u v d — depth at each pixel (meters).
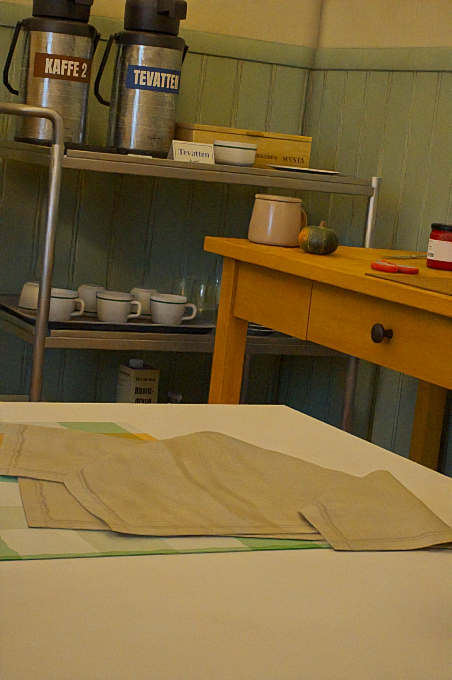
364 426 3.262
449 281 2.243
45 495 0.712
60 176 2.693
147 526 0.673
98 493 0.722
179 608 0.571
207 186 3.435
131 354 3.421
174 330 2.966
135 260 3.382
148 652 0.519
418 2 3.128
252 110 3.455
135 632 0.539
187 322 3.132
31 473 0.738
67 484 0.729
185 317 3.037
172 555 0.642
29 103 2.962
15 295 3.208
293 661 0.526
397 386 3.150
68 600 0.566
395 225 3.176
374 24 3.281
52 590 0.576
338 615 0.584
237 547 0.662
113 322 2.891
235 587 0.606
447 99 3.019
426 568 0.665
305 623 0.570
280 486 0.783
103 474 0.743
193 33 3.342
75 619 0.545
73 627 0.537
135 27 3.044
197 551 0.649
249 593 0.600
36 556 0.616
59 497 0.711
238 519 0.703
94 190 3.304
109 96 3.280
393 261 2.578
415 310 2.152
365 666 0.529
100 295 2.957
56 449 0.807
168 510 0.705
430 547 0.702
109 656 0.511
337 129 3.404
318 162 3.477
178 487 0.744
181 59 3.092
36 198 3.243
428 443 2.935
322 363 3.432
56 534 0.651
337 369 3.371
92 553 0.629
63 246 3.293
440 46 3.051
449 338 2.075
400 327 2.186
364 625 0.575
